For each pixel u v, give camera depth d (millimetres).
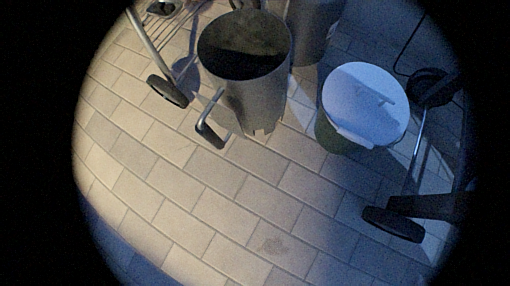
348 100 409
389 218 398
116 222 524
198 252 510
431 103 529
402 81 665
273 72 320
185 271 495
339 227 532
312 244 520
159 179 563
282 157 585
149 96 639
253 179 566
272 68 486
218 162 579
